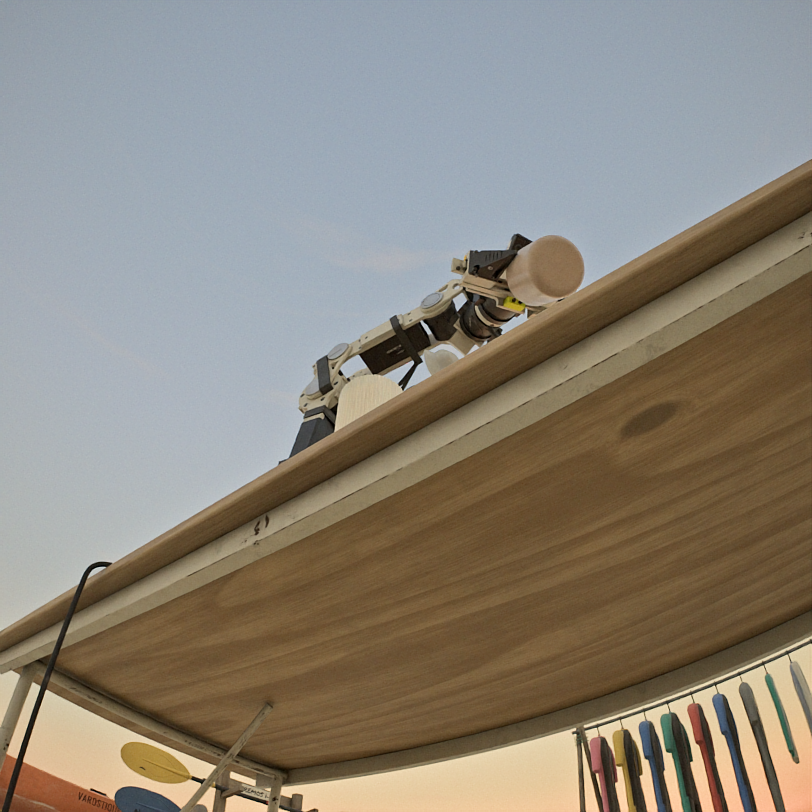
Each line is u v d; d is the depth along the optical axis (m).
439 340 0.957
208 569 0.543
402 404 0.455
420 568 0.594
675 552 0.588
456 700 0.832
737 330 0.405
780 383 0.437
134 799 2.410
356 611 0.651
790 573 0.635
